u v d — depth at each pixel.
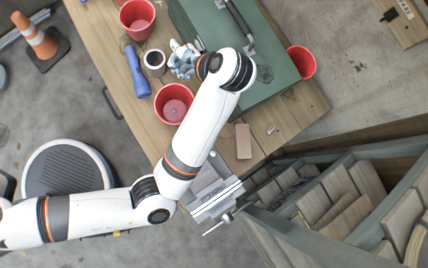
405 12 0.426
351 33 0.612
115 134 1.561
